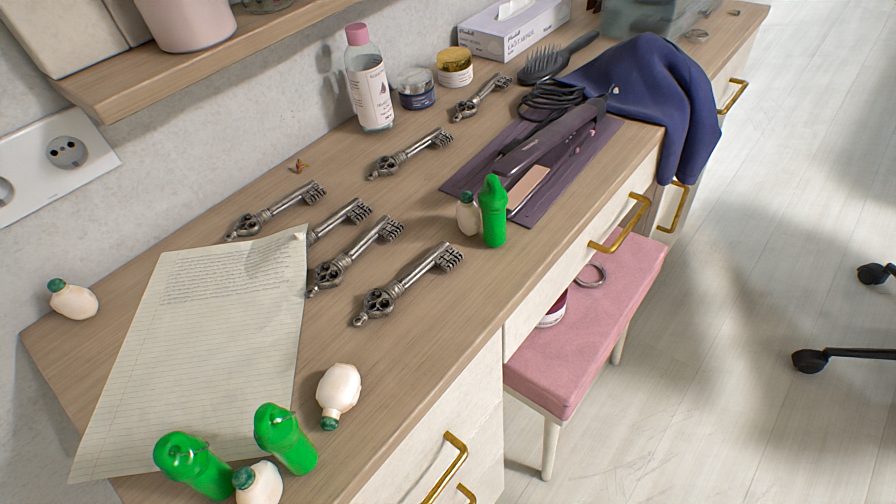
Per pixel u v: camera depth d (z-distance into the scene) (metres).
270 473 0.387
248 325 0.539
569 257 0.630
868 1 2.529
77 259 0.590
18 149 0.493
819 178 1.670
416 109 0.812
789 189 1.650
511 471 1.122
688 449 1.112
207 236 0.652
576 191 0.632
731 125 1.930
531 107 0.751
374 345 0.503
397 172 0.703
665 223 1.115
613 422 1.173
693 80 0.731
